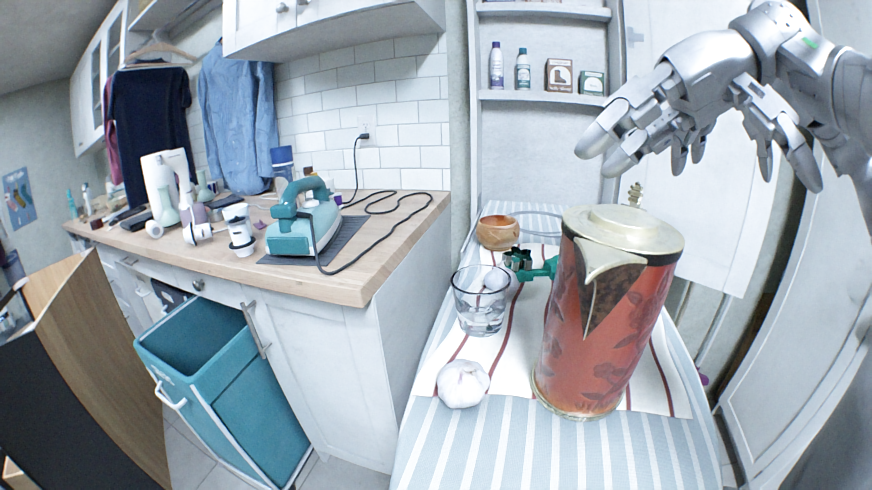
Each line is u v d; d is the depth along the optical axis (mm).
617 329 193
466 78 880
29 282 589
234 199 1106
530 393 280
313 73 993
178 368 741
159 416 989
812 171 82
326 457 984
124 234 848
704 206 566
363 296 487
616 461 191
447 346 355
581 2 661
